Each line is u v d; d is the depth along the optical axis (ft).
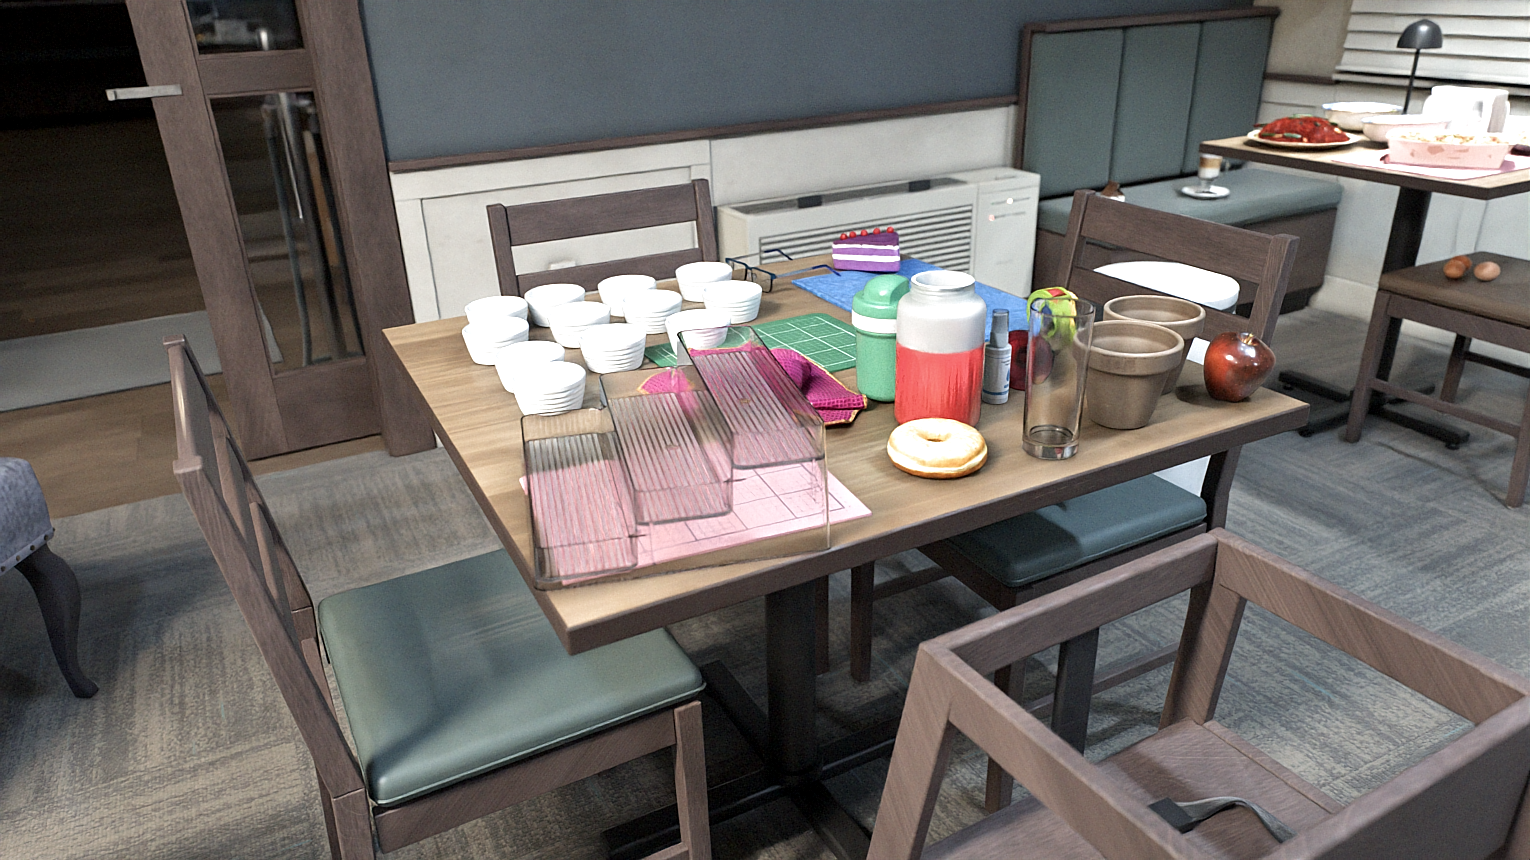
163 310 14.209
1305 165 8.431
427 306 9.321
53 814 5.657
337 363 9.698
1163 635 6.793
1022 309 5.103
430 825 3.782
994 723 2.582
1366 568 7.434
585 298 5.562
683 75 9.681
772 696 5.262
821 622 6.339
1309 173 12.394
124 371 11.999
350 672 4.175
